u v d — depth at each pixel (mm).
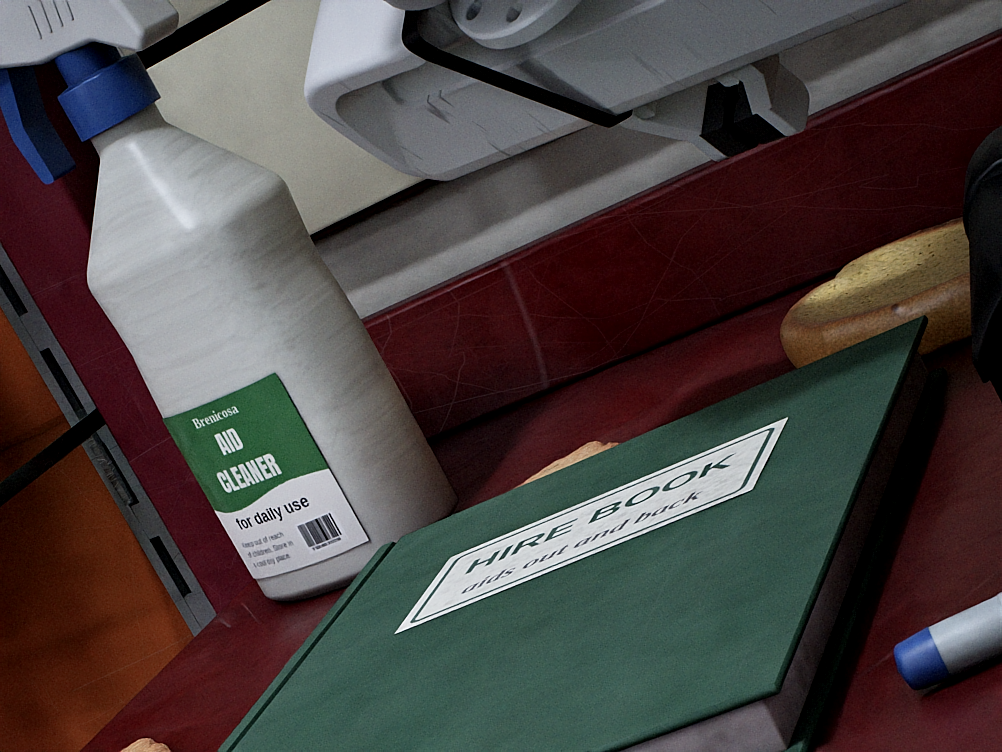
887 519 688
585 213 1052
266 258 910
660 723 577
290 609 962
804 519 661
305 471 926
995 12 951
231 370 917
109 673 1240
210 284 905
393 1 715
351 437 924
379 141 809
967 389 771
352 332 932
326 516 931
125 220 915
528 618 708
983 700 551
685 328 1043
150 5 891
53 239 1086
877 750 556
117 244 918
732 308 1030
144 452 1122
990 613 561
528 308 1065
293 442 922
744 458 744
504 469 993
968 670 570
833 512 654
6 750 1290
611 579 701
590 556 734
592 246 1041
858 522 677
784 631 591
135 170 911
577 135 1037
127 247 915
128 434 1120
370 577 848
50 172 946
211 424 934
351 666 757
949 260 851
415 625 762
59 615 1235
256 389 916
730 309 1031
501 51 762
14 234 1093
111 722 943
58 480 1195
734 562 658
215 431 935
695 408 925
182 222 901
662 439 816
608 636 656
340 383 922
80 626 1233
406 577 823
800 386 788
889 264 891
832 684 602
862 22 971
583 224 1039
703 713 571
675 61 748
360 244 1099
